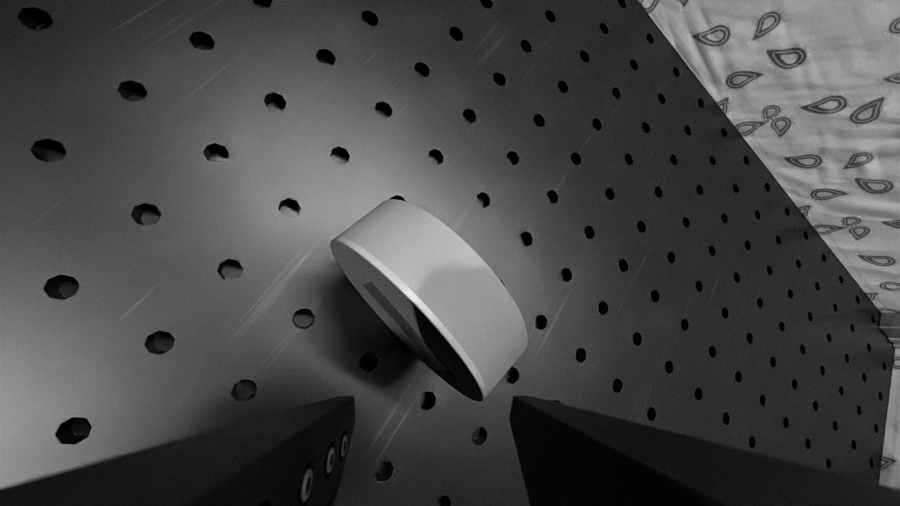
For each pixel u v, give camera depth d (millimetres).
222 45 222
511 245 292
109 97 196
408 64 273
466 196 280
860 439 483
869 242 478
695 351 369
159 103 205
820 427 447
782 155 449
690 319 372
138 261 192
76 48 193
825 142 413
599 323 320
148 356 189
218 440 57
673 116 402
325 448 82
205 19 220
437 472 244
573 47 350
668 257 381
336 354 227
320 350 223
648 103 387
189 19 216
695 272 385
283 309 218
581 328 311
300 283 223
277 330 215
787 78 384
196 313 200
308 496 70
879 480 489
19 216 176
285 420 74
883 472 491
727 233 417
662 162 384
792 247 473
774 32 360
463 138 285
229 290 207
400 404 240
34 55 185
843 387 482
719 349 385
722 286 401
